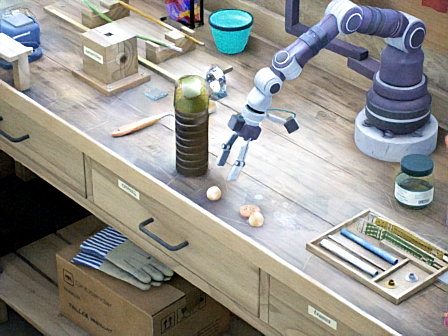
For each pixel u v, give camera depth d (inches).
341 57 110.29
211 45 116.32
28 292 130.64
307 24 113.35
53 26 119.82
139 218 101.04
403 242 87.58
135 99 107.44
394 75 96.38
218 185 95.76
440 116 103.62
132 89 108.93
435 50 101.34
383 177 96.72
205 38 117.58
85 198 107.02
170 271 118.87
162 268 119.16
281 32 115.32
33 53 113.08
